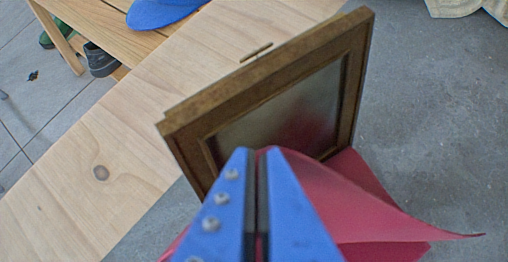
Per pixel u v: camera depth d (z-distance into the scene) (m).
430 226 0.127
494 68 0.233
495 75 0.230
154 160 0.236
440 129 0.217
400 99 0.232
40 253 0.214
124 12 0.783
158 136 0.245
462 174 0.200
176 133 0.122
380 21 0.268
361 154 0.217
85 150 0.248
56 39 1.183
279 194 0.078
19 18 1.627
